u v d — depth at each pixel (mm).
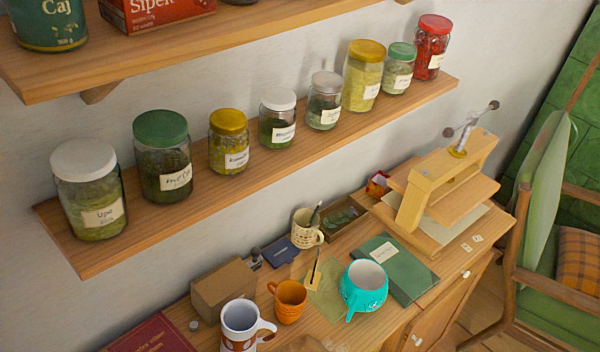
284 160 956
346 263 1382
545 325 1829
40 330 978
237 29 664
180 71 849
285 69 1035
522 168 1619
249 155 954
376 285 1285
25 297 902
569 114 2382
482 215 1596
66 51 567
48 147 761
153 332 1134
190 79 874
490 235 1534
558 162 1760
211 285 1169
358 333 1225
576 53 2252
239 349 1087
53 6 531
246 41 681
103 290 1038
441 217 1377
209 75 899
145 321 1151
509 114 2355
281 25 711
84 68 550
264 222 1338
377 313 1274
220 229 1208
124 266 1040
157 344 1114
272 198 1295
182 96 883
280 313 1180
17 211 788
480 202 1457
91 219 718
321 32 1050
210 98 933
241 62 936
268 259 1342
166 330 1140
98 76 558
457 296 1741
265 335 1191
